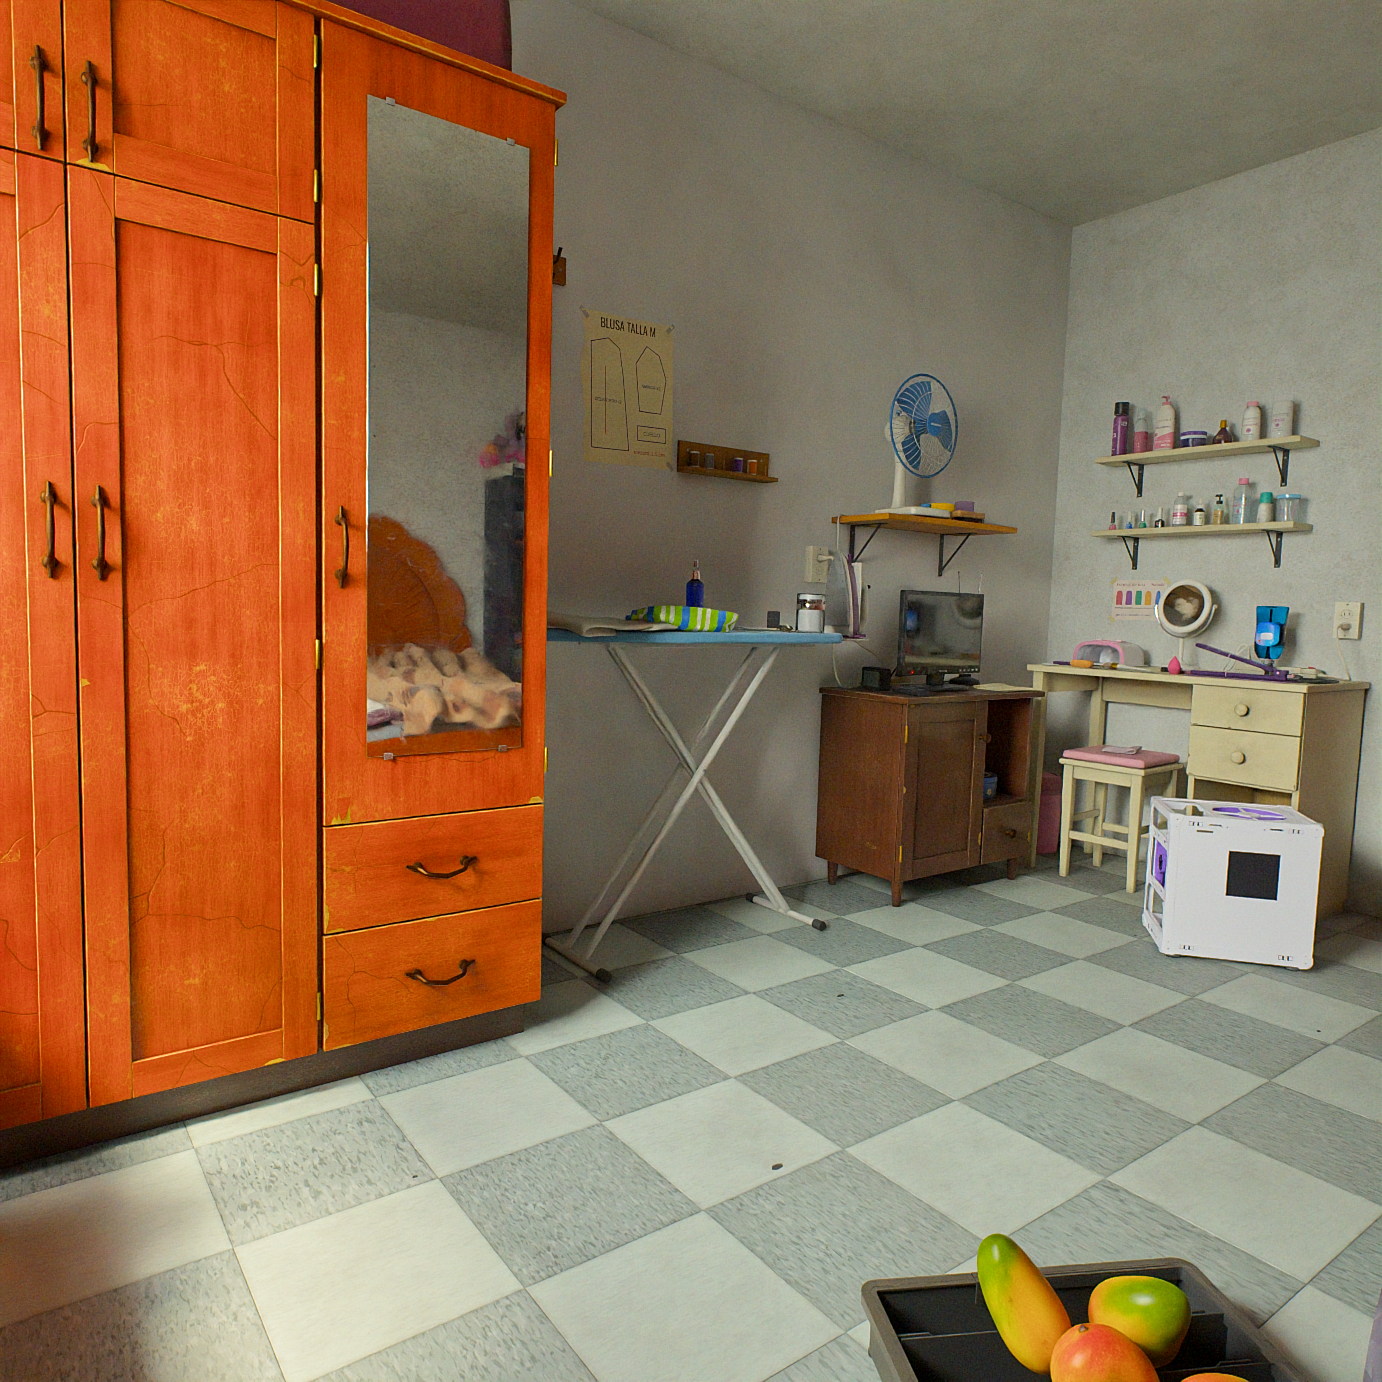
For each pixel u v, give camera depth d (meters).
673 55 2.683
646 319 2.704
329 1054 1.818
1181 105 2.900
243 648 1.639
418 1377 1.141
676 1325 1.235
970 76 2.777
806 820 3.238
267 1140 1.626
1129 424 3.665
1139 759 3.217
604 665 2.718
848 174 3.105
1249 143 3.118
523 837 1.977
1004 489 3.716
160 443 1.540
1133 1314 1.052
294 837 1.708
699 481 2.859
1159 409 3.572
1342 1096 1.886
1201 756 3.025
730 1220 1.450
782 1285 1.314
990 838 3.213
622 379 2.674
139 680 1.551
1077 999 2.327
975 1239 1.422
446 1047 1.959
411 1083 1.831
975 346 3.544
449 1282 1.301
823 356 3.107
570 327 2.567
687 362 2.798
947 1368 1.126
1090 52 2.641
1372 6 2.410
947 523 3.155
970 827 3.144
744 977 2.404
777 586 3.074
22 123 1.397
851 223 3.130
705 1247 1.387
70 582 1.479
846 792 3.122
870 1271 1.347
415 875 1.847
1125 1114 1.794
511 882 1.970
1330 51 2.604
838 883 3.255
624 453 2.697
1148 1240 1.432
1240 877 2.569
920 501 3.439
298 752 1.700
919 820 3.001
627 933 2.700
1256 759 2.895
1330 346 3.119
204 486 1.583
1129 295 3.652
